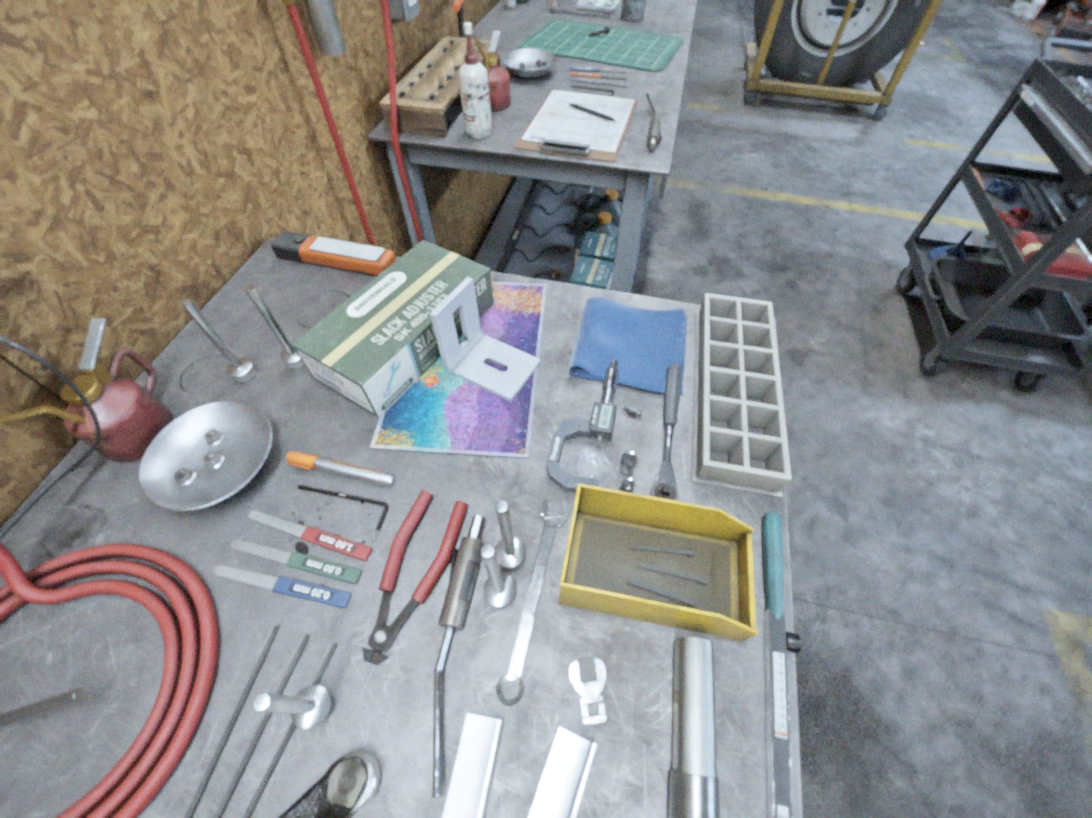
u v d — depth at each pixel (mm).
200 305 745
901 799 1082
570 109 1143
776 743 408
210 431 583
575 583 497
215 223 742
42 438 563
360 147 1068
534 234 1981
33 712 401
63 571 490
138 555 502
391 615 482
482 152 1044
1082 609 1324
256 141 787
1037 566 1397
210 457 564
